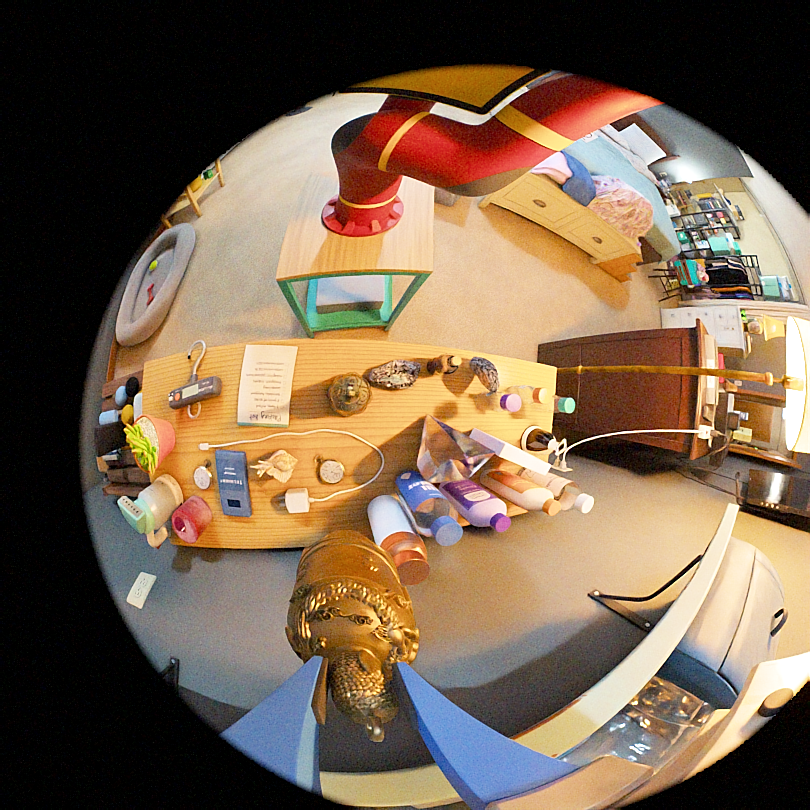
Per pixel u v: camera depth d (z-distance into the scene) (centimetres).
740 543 20.0
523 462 45.4
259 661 12.4
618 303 188.1
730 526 18.7
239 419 28.7
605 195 75.2
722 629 9.4
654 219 107.9
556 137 9.1
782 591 10.9
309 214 28.2
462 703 16.0
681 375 77.7
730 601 11.8
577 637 26.4
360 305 78.3
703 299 238.7
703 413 71.6
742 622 9.0
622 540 53.9
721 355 80.8
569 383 131.2
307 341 33.0
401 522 36.5
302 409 35.3
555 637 26.9
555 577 41.4
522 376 56.7
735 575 14.8
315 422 37.0
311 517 39.1
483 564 45.3
